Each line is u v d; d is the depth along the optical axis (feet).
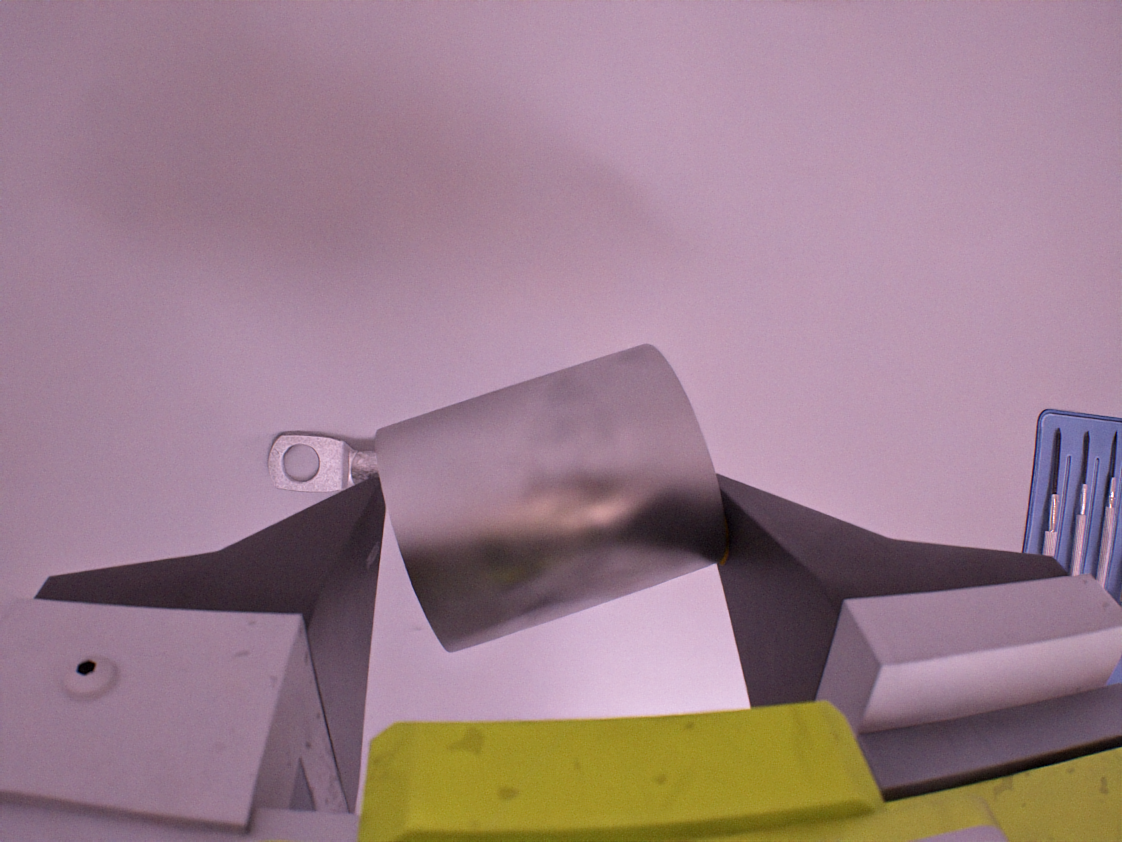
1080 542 0.922
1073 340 0.921
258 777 0.194
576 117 0.840
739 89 0.853
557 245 0.850
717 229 0.865
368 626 0.387
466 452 0.386
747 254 0.870
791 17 0.850
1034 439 0.926
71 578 0.276
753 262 0.872
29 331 0.799
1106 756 0.234
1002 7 0.873
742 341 0.878
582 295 0.858
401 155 0.826
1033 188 0.898
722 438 0.885
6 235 0.785
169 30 0.783
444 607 0.380
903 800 0.228
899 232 0.885
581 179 0.846
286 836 0.181
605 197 0.851
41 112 0.775
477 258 0.844
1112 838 0.202
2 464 0.808
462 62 0.823
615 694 0.900
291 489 0.837
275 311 0.828
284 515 0.848
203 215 0.811
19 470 0.811
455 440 0.392
